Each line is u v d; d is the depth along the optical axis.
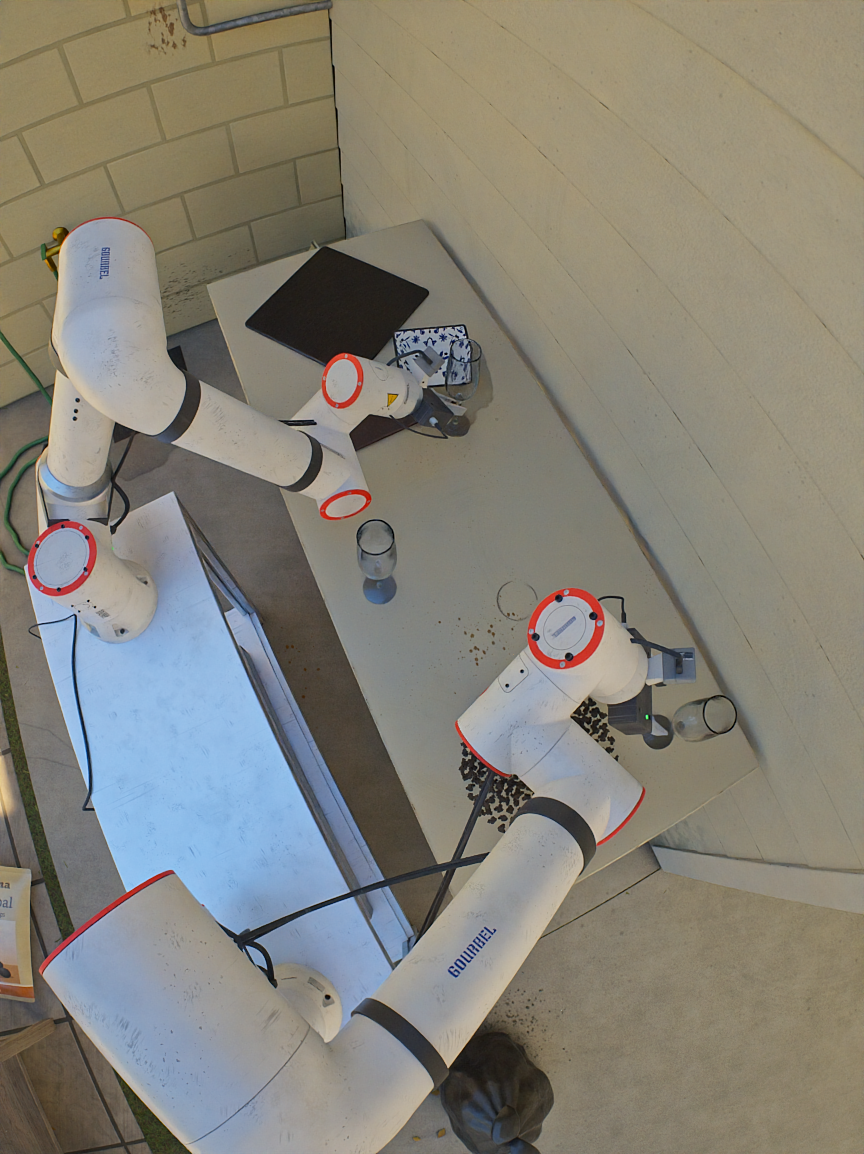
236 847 0.840
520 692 0.554
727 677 0.961
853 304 0.505
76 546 0.808
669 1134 1.183
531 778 0.547
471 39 0.910
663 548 1.030
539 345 1.184
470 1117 1.061
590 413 1.104
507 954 0.387
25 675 1.701
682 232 0.694
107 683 0.935
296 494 1.087
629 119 0.678
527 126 0.889
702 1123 1.190
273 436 0.717
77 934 0.284
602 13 0.624
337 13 1.375
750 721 0.930
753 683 0.897
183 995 0.282
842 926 1.416
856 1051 1.237
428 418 0.958
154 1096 0.251
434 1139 1.201
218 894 0.809
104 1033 0.264
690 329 0.763
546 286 1.065
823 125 0.441
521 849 0.460
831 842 0.792
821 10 0.378
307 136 1.772
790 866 0.906
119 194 1.649
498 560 1.043
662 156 0.659
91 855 1.495
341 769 1.633
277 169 1.837
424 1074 0.311
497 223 1.132
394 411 0.917
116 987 0.273
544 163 0.905
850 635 0.660
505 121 0.948
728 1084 1.238
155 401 0.566
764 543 0.768
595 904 1.483
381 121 1.449
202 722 0.917
